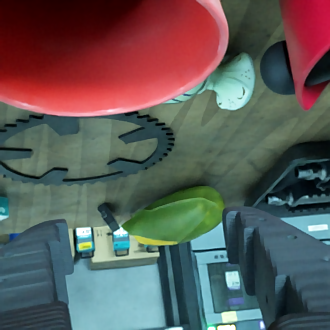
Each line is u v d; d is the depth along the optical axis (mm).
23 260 99
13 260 99
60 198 688
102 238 3136
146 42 283
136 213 746
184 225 682
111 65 286
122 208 758
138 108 282
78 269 3295
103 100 283
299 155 610
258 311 2908
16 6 271
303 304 78
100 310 3234
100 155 582
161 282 3319
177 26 271
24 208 705
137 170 628
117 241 2943
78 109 279
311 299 78
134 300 3290
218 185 721
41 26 280
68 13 289
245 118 545
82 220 785
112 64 286
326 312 54
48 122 493
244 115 538
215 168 662
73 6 291
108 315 3232
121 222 819
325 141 628
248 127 565
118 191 692
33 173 604
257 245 102
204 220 670
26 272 94
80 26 289
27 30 274
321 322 51
